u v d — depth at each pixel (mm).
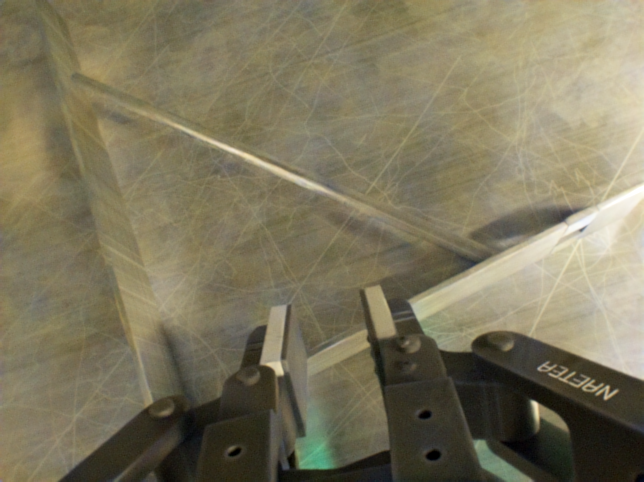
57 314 238
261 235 234
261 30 283
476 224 217
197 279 232
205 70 280
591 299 197
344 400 200
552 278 202
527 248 178
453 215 220
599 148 220
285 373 118
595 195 212
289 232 232
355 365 204
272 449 80
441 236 197
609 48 237
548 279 203
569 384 86
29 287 247
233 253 233
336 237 227
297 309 217
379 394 198
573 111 229
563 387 86
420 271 214
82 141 241
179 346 221
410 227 201
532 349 98
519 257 185
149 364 193
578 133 224
